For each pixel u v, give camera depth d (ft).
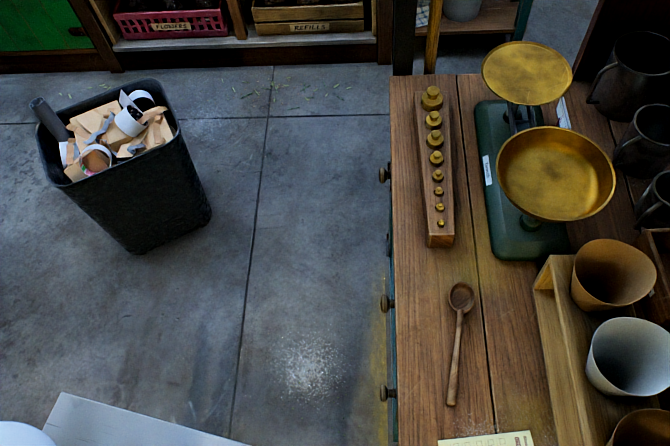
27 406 5.534
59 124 5.215
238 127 7.220
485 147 3.267
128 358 5.719
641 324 2.162
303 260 6.164
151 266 6.252
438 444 2.525
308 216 6.453
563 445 2.469
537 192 2.636
